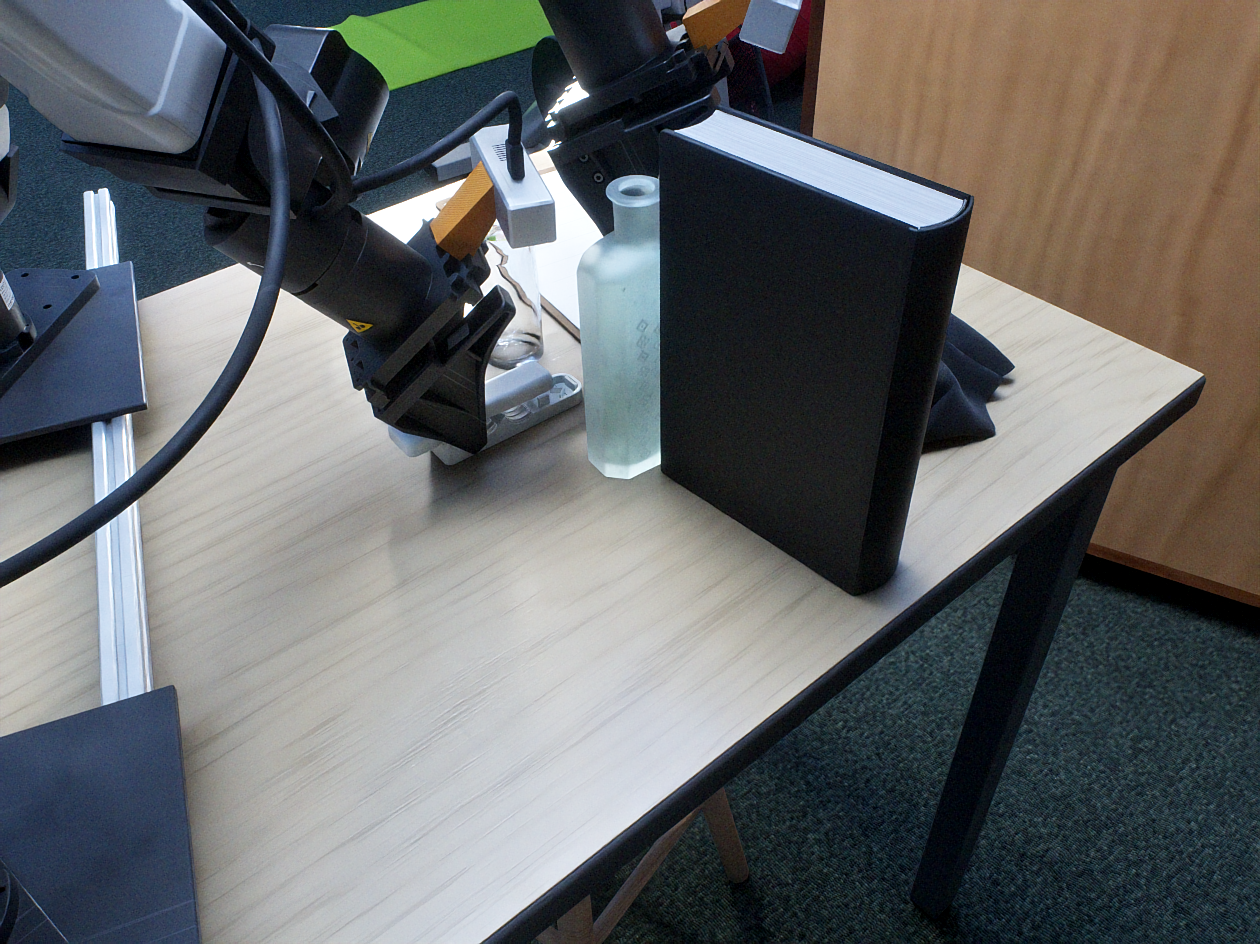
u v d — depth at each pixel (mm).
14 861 446
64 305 755
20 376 708
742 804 1331
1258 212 1155
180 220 2524
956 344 716
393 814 487
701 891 1247
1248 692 1438
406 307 569
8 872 431
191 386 740
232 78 429
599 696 534
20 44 361
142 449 689
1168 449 1376
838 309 484
